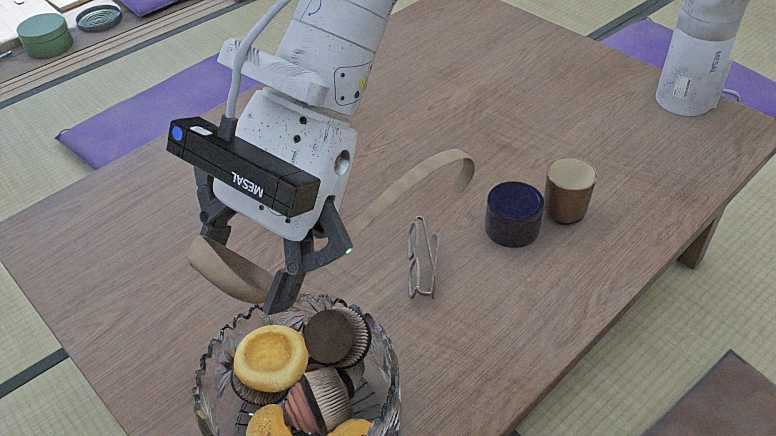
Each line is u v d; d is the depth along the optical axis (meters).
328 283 0.900
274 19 2.047
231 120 0.491
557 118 1.127
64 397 1.168
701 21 1.004
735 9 0.980
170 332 0.855
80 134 1.608
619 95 1.165
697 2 0.993
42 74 1.889
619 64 1.231
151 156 1.099
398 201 1.004
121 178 1.065
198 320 0.866
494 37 1.311
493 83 1.204
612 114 1.129
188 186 1.045
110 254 0.952
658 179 1.015
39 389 1.181
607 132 1.097
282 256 0.937
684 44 1.045
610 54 1.255
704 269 1.311
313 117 0.510
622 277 0.888
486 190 1.013
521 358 0.809
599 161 1.049
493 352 0.816
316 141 0.516
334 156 0.521
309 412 0.643
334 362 0.666
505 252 0.926
